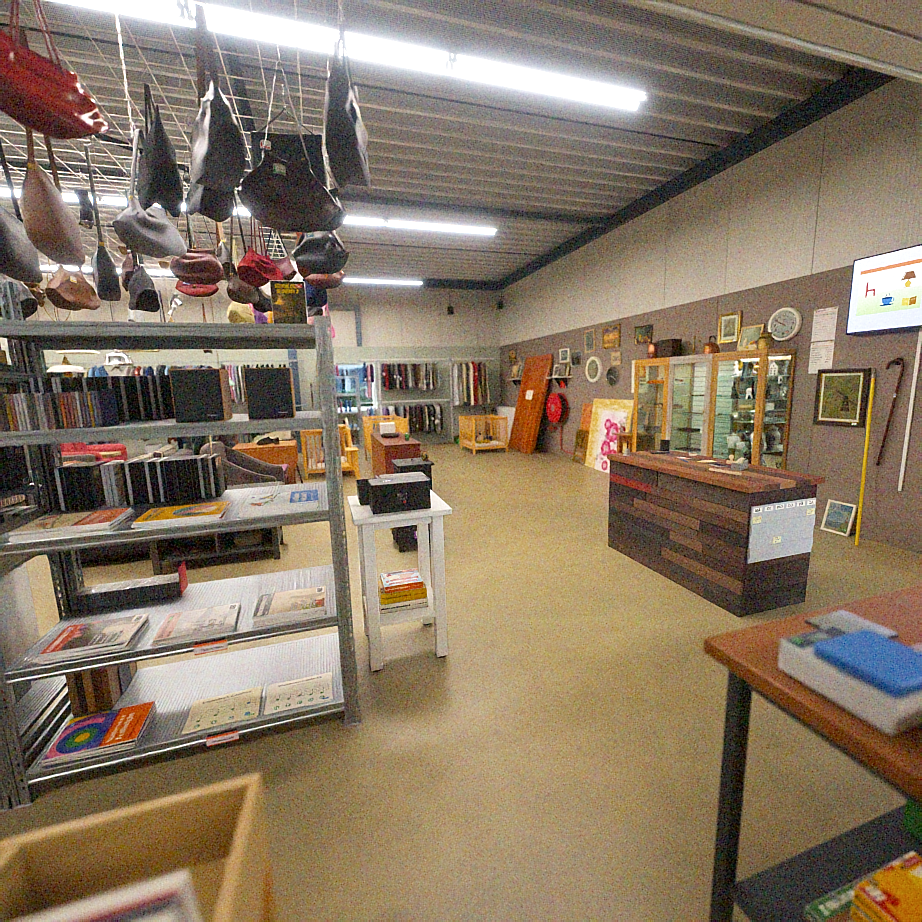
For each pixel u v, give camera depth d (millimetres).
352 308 10528
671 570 3327
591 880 1350
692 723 1953
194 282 2665
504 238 8221
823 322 4263
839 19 1229
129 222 2035
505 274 10744
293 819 1568
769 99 4389
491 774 1726
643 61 3672
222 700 2001
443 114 4335
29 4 3099
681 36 3421
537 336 9886
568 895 1313
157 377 1964
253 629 1820
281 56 3602
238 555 4091
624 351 7038
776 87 4085
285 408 1775
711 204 5417
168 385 1980
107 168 5199
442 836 1494
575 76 3014
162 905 463
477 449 9581
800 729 1903
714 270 5447
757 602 2831
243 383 9747
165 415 1994
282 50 3587
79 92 1380
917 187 3592
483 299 11591
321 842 1486
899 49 1350
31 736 1798
